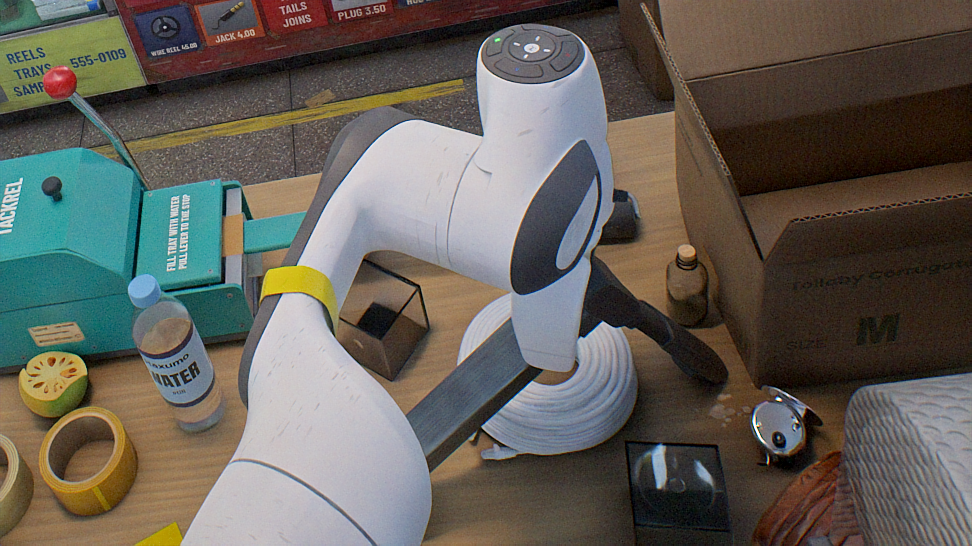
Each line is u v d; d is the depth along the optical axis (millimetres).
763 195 1181
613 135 1315
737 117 1117
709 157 991
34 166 1261
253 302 1243
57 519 1122
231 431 1145
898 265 901
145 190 1320
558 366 829
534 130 699
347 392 587
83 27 2805
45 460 1127
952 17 1042
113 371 1250
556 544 964
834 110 1107
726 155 1151
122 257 1180
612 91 2517
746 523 933
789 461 952
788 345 976
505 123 706
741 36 1077
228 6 2740
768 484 953
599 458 1013
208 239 1211
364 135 757
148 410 1195
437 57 2781
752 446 982
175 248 1214
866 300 929
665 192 1228
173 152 2782
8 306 1201
